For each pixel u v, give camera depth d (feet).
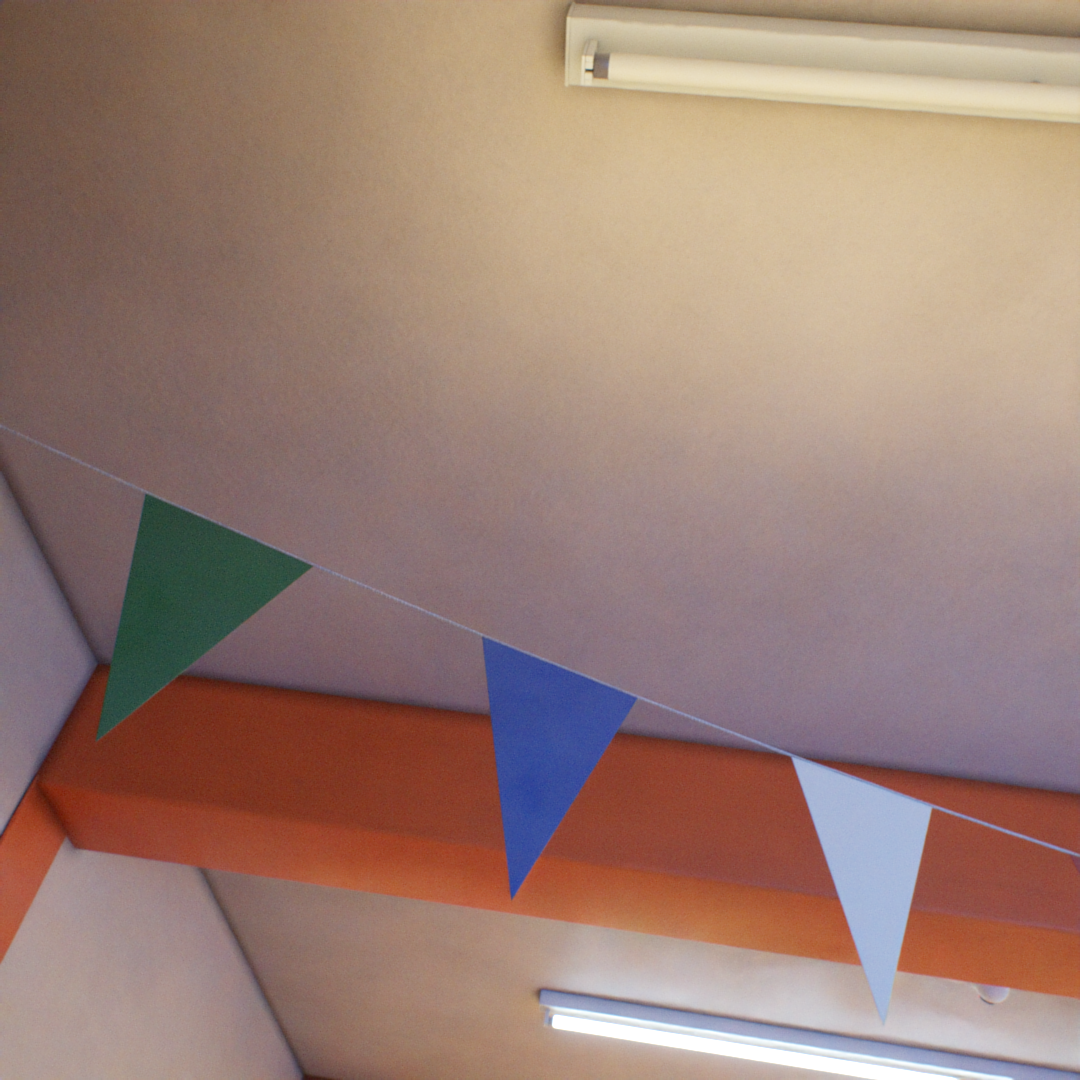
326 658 6.665
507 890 6.573
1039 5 3.371
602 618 5.966
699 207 4.051
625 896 6.390
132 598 2.363
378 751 6.661
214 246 4.509
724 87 3.434
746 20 3.479
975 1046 9.722
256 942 10.499
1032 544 5.073
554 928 9.185
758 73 3.384
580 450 5.058
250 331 4.821
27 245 4.650
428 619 6.212
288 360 4.914
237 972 10.684
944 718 6.177
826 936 6.383
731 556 5.441
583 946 9.377
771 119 3.763
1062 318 4.170
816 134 3.779
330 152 4.109
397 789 6.470
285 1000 11.672
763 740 6.616
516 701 2.585
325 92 3.933
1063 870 6.168
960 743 6.333
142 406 5.274
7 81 4.089
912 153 3.778
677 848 6.223
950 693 5.998
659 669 6.237
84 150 4.261
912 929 6.149
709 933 6.596
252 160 4.184
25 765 6.376
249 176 4.238
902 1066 9.963
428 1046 12.116
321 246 4.430
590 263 4.301
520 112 3.880
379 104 3.936
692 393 4.710
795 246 4.112
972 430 4.632
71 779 6.480
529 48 3.705
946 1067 9.842
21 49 3.984
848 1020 9.718
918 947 6.308
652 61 3.416
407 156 4.074
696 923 6.519
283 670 6.838
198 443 5.409
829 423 4.720
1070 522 4.936
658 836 6.276
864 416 4.663
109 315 4.874
